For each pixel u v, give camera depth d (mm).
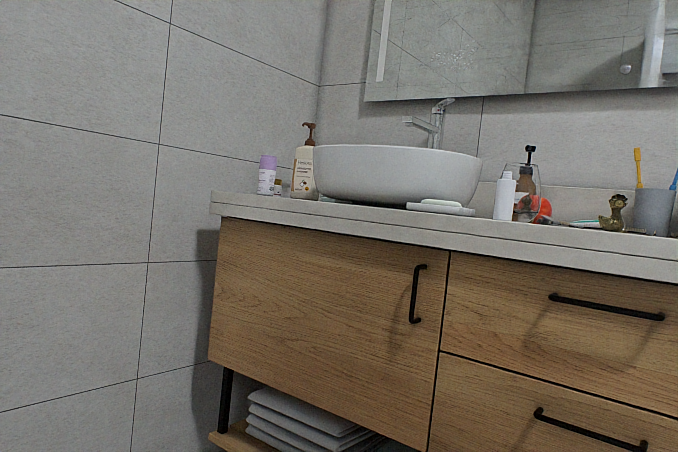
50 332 1046
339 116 1613
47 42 979
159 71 1184
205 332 1389
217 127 1344
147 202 1197
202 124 1303
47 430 1064
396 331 922
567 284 747
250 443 1251
